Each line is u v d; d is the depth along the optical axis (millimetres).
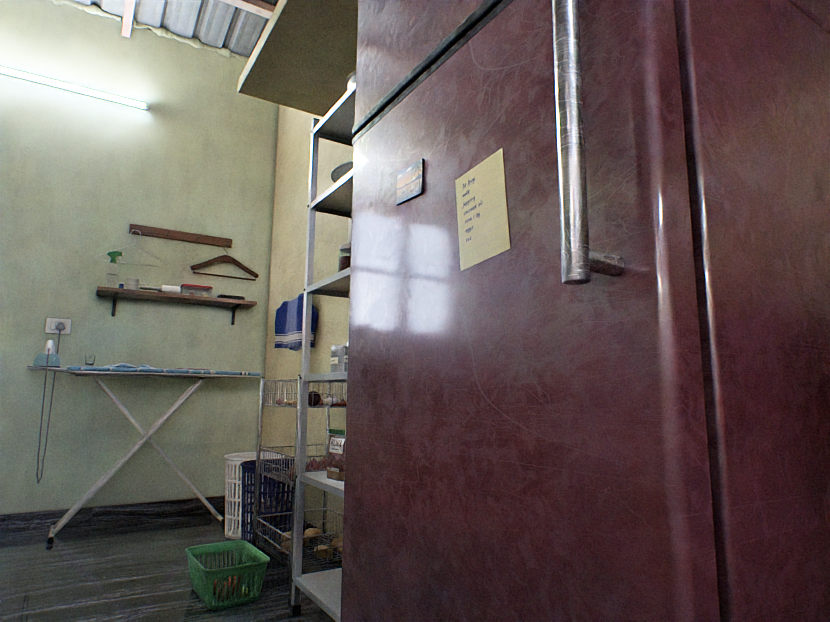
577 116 445
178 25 3570
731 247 482
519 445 542
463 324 641
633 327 442
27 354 2976
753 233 507
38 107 3157
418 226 752
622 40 478
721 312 459
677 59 477
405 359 749
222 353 3530
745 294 484
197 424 3393
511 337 567
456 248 668
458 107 693
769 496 462
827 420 538
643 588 413
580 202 433
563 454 493
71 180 3199
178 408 3347
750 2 571
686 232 447
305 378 1896
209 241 3566
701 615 392
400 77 840
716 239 470
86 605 1854
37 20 3211
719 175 488
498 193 606
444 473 646
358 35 1003
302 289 3158
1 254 2972
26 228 3049
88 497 2788
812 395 528
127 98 3423
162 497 3236
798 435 503
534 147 564
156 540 2679
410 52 820
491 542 564
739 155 513
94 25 3375
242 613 1805
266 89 2539
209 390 3457
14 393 2923
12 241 3007
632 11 471
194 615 1784
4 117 3061
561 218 439
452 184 689
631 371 440
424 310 718
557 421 502
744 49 548
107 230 3267
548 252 532
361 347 870
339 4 1978
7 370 2920
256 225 3763
